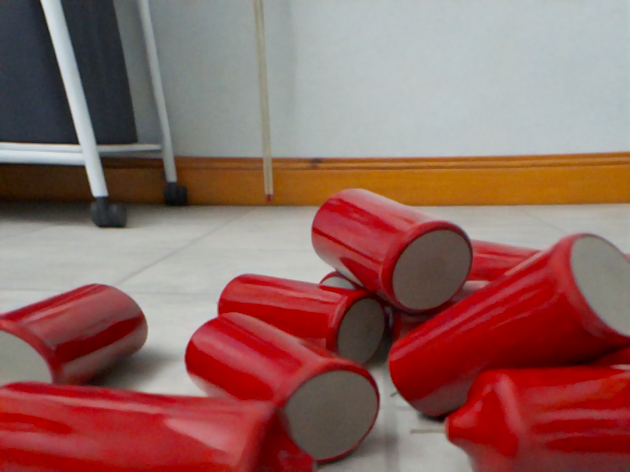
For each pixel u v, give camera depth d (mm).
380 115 1093
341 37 1031
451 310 241
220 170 1155
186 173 1163
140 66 1081
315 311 314
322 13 1015
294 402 213
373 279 292
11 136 845
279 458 178
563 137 1094
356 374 220
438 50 1032
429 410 267
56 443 176
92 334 295
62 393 187
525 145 1105
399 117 1092
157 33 1051
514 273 215
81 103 780
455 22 1009
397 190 1151
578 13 995
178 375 334
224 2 1019
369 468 238
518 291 209
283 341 236
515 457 196
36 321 271
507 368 226
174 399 183
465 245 285
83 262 640
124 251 704
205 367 257
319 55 1048
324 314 310
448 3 997
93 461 174
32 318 272
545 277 200
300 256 677
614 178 1113
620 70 1033
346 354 324
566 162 1106
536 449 195
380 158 1127
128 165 1168
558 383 198
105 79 918
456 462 242
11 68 798
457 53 1032
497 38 1018
